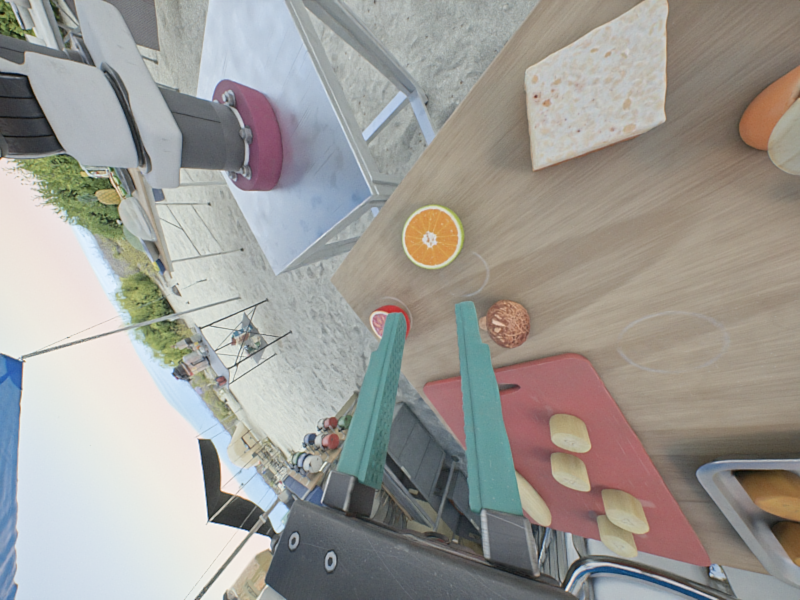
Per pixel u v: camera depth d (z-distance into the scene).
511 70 0.161
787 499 0.140
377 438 0.085
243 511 8.460
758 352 0.142
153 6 1.145
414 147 0.843
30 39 1.052
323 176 0.312
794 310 0.125
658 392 0.191
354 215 0.342
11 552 1.054
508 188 0.198
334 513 0.060
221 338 5.157
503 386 0.294
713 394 0.167
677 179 0.135
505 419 0.302
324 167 0.304
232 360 5.570
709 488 0.178
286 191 0.374
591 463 0.251
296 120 0.296
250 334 2.360
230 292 3.084
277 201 0.402
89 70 0.182
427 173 0.234
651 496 0.223
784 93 0.084
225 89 0.293
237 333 2.064
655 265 0.160
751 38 0.097
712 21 0.102
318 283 1.642
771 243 0.121
